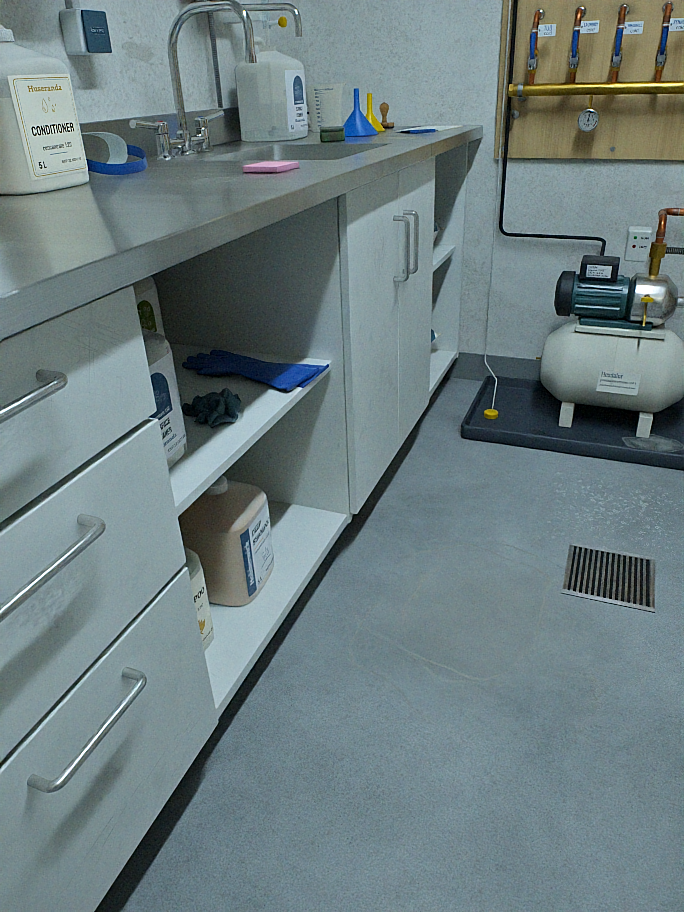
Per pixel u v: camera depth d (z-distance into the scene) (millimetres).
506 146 2120
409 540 1710
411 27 2088
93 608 746
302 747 1190
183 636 938
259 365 1367
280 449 1585
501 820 1055
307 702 1277
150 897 972
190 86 1724
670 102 1915
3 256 673
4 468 601
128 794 866
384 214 1451
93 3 1377
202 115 1759
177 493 981
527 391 2444
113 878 861
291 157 1762
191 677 976
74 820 768
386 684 1307
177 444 1048
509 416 2273
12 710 653
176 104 1531
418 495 1891
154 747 909
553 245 2243
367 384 1519
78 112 1390
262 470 1638
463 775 1128
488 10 1989
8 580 625
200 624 1195
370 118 2024
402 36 2110
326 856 1017
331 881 984
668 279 1940
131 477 775
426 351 1981
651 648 1356
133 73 1522
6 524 622
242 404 1242
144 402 777
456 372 2591
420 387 1979
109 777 821
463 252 2368
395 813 1074
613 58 1846
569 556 1621
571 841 1019
